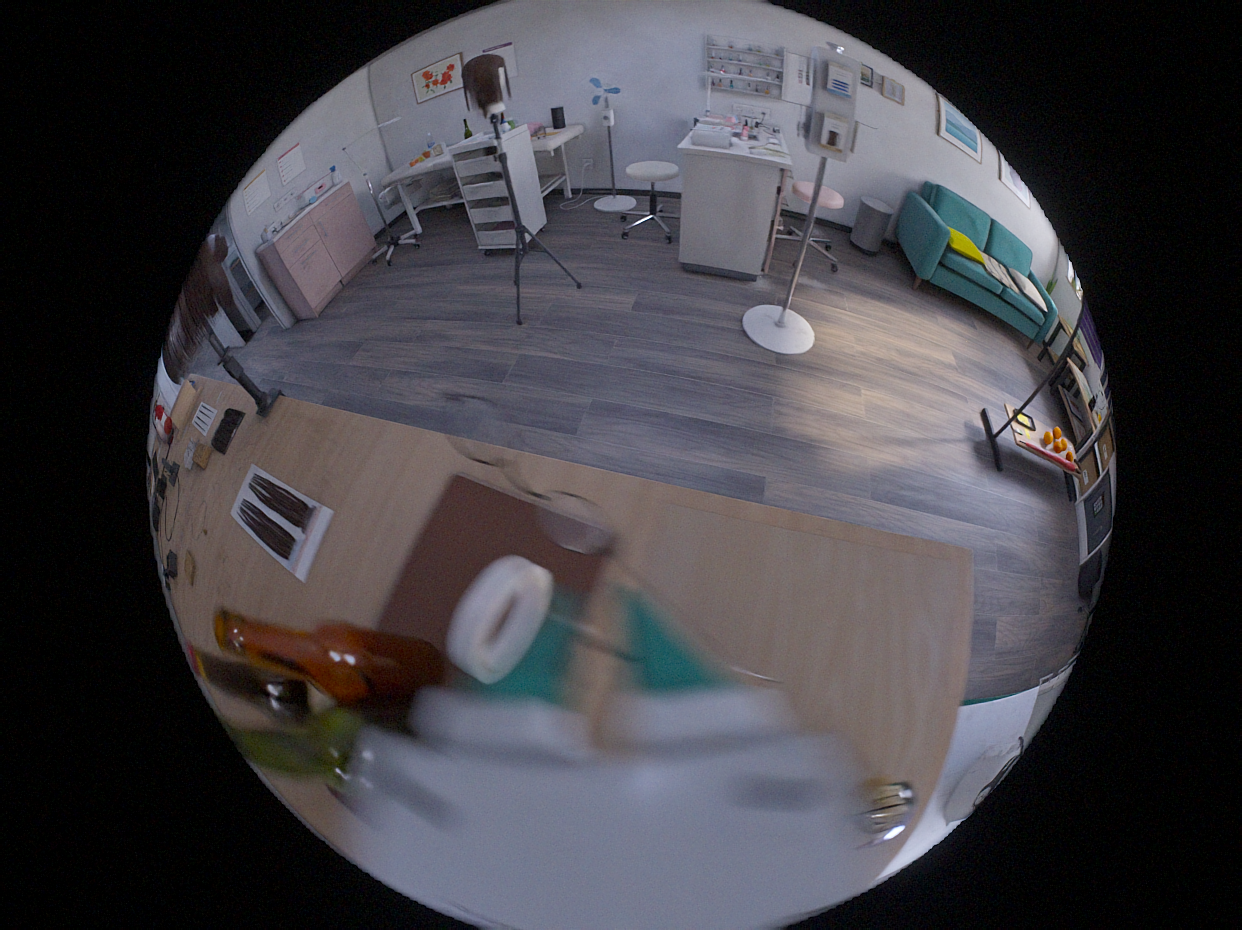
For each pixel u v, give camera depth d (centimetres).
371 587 32.6
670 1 89.2
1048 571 99.9
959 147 110.7
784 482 134.4
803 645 28.6
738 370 161.5
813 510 128.4
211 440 45.7
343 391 173.0
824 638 28.7
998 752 24.7
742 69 143.7
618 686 28.1
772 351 166.4
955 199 145.8
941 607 28.4
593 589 32.0
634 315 182.3
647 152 227.1
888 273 206.6
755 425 147.1
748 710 5.9
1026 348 176.8
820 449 140.4
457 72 158.0
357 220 217.4
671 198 259.0
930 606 28.6
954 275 168.1
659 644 8.1
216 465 42.8
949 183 150.0
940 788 26.8
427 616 30.9
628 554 33.8
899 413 147.6
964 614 27.6
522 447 147.1
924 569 30.6
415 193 284.3
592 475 37.8
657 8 100.3
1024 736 36.7
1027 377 161.0
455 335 184.9
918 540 32.2
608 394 157.7
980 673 88.4
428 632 30.2
